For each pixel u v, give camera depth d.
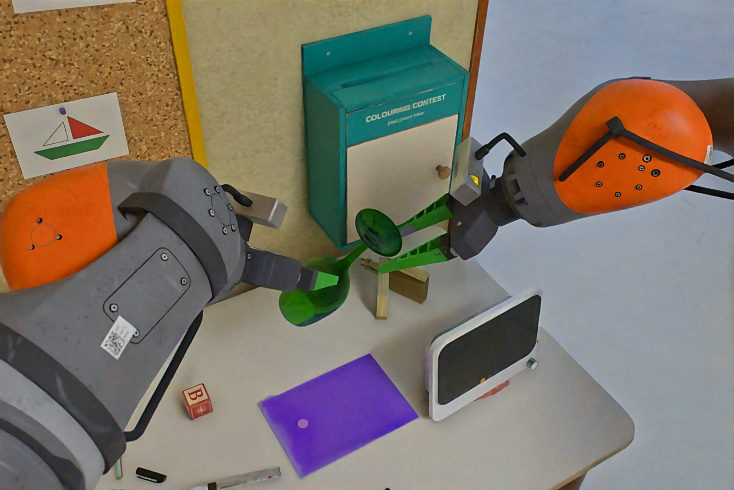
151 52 0.979
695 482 1.664
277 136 1.197
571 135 0.706
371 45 1.170
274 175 1.246
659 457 1.712
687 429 1.774
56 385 0.375
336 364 1.238
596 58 3.283
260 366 1.231
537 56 3.285
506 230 2.339
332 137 1.121
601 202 0.712
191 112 1.062
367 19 1.147
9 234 0.497
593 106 0.700
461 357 1.090
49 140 0.979
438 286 1.388
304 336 1.284
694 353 1.961
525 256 2.245
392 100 1.108
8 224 0.501
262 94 1.130
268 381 1.207
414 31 1.199
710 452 1.726
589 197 0.711
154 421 1.142
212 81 1.069
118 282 0.436
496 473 1.086
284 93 1.151
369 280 1.397
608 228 2.359
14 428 0.350
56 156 0.998
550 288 2.139
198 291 0.488
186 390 1.143
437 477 1.079
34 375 0.370
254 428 1.136
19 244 0.493
